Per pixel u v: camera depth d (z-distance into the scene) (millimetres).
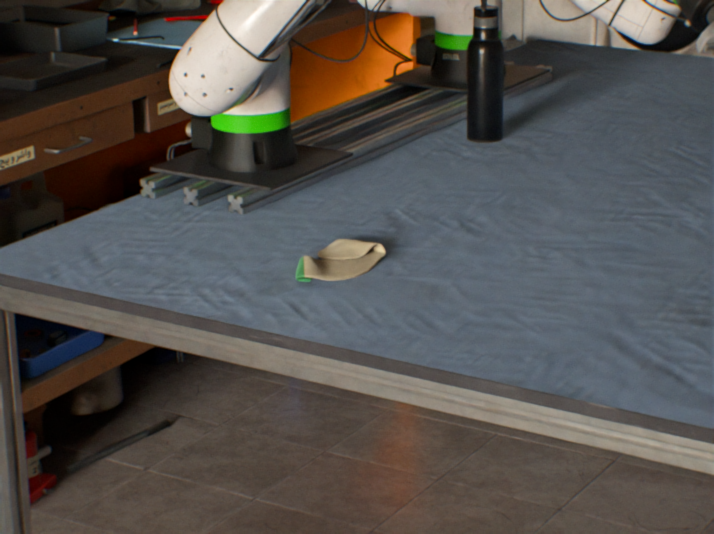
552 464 3981
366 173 3090
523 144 3259
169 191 2989
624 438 2134
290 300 2479
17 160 3572
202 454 4059
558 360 2252
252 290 2521
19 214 4178
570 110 3500
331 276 2561
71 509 3803
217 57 2742
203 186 2919
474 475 3933
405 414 4259
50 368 3832
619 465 3970
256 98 2944
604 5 2738
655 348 2286
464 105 3441
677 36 5100
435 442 4102
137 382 4474
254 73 2766
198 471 3974
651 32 2741
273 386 4435
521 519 3728
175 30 4331
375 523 3721
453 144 3267
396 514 3758
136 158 4868
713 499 3802
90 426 4218
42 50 4095
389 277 2565
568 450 4053
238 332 2392
